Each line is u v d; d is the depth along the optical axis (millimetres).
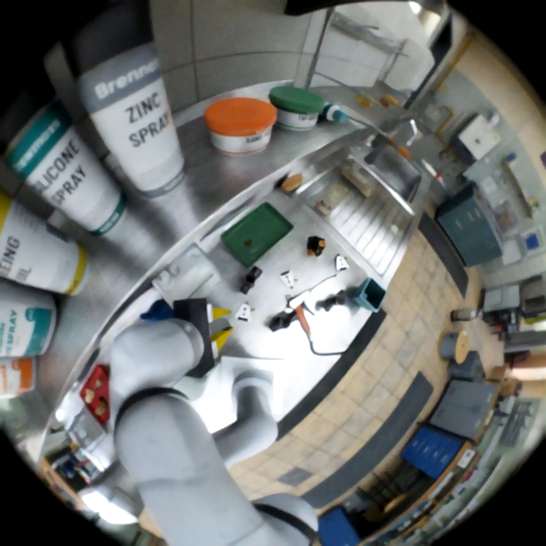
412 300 1649
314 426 1190
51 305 98
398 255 699
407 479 704
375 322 1517
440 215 1947
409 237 741
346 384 1333
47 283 76
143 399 93
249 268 590
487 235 1332
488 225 1252
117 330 446
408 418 1262
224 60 144
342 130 247
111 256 141
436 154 1658
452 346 1353
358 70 314
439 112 1065
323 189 734
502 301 1341
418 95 992
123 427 66
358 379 1357
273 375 493
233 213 586
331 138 232
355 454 1104
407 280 1703
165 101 84
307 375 522
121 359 113
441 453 596
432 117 1204
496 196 1138
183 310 236
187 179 176
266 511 56
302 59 210
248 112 156
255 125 152
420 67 244
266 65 193
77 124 73
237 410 303
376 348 1455
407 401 1325
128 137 81
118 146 84
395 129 306
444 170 1698
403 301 1627
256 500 78
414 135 637
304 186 716
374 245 697
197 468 60
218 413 447
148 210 160
